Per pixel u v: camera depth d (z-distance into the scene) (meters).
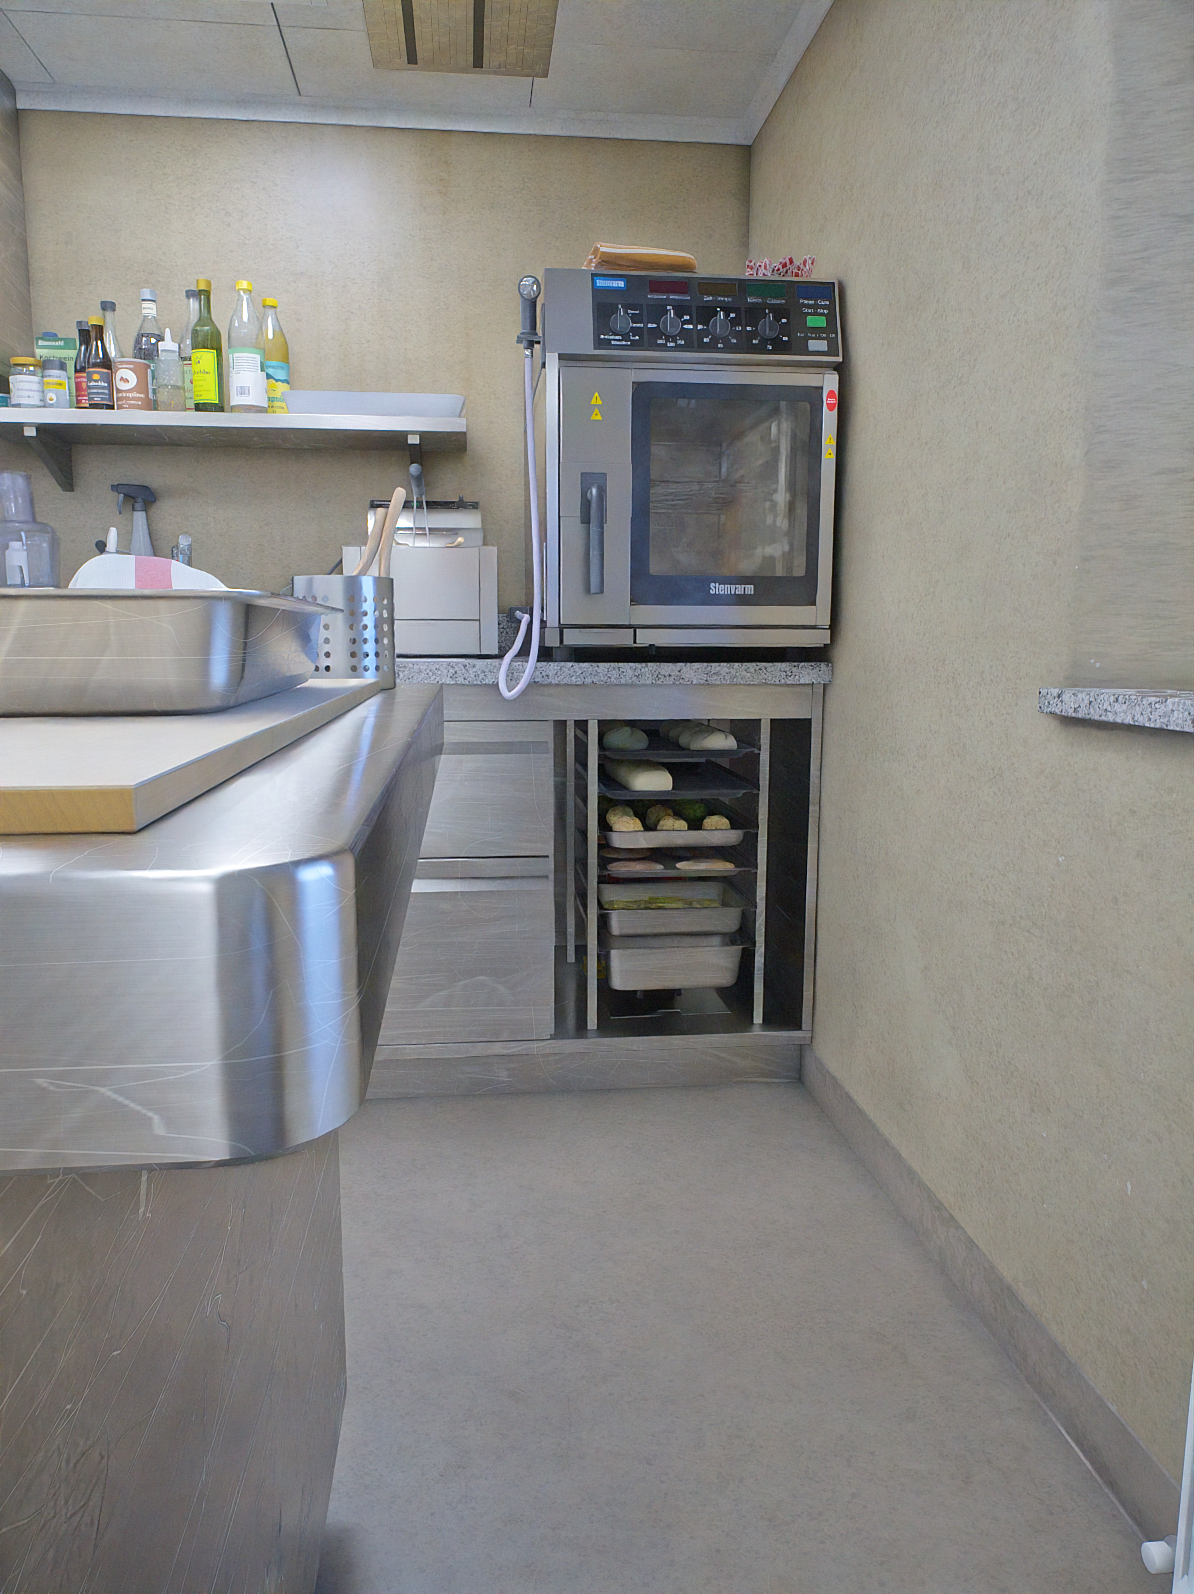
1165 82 1.210
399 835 0.414
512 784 2.195
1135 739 1.195
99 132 2.586
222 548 2.754
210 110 2.599
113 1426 0.452
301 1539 0.920
